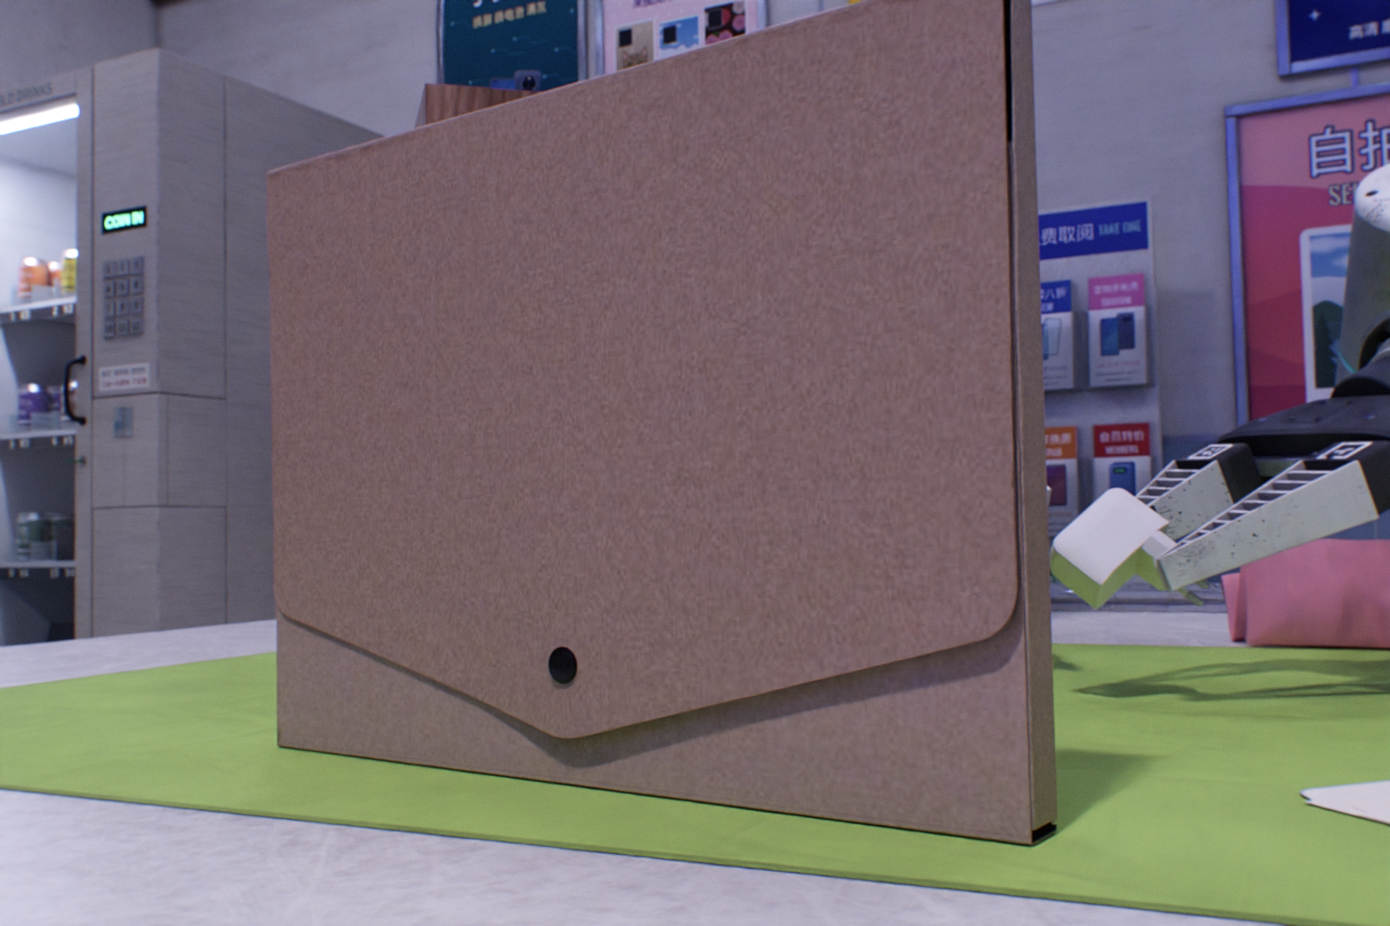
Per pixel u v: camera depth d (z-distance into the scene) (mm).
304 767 497
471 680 477
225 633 1195
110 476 2704
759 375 405
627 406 435
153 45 3840
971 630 360
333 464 526
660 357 428
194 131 2758
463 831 386
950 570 365
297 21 3600
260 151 2925
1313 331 2410
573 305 451
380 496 509
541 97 464
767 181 406
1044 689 365
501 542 470
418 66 3401
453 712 484
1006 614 354
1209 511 682
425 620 492
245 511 2845
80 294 2764
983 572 359
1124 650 875
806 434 394
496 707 468
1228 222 2489
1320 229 2410
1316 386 2405
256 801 436
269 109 2955
